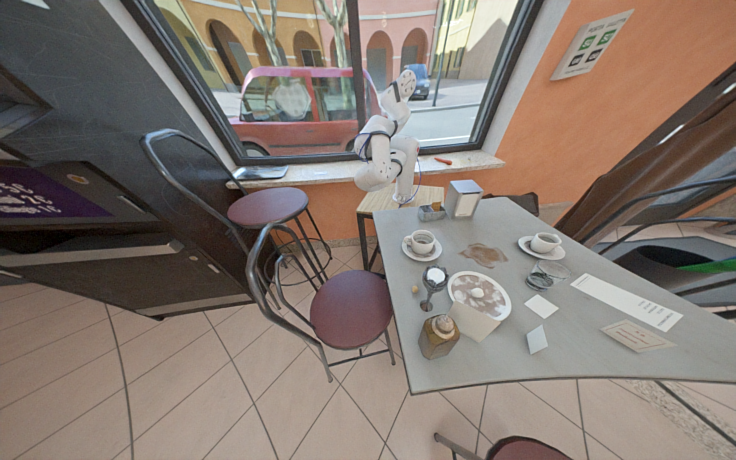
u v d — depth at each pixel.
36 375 1.167
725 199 1.900
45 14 0.693
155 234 0.972
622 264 1.210
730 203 1.924
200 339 1.196
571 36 1.013
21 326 1.370
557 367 0.408
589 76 1.128
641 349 0.430
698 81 1.254
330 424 0.885
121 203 0.754
